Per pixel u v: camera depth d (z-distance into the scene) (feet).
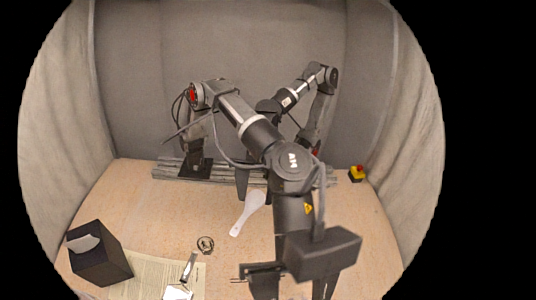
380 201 1.848
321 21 2.542
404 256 0.841
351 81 2.814
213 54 3.230
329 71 1.334
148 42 2.882
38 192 0.857
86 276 0.667
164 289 1.043
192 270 1.262
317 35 2.754
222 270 1.285
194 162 2.116
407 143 1.319
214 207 1.926
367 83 2.268
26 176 0.675
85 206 1.647
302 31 2.764
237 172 1.299
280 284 1.132
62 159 1.366
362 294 0.754
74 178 1.587
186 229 1.653
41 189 0.919
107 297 0.752
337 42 2.746
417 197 0.991
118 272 0.914
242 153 4.588
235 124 0.956
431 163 0.806
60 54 0.988
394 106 1.590
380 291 0.649
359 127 2.669
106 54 2.369
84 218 1.484
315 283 0.494
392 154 1.668
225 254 1.433
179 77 3.539
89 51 1.509
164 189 2.116
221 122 4.120
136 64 2.960
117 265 0.901
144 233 1.538
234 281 1.188
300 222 0.572
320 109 1.701
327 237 0.399
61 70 1.114
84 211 1.574
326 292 0.426
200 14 2.720
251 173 2.366
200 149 2.089
